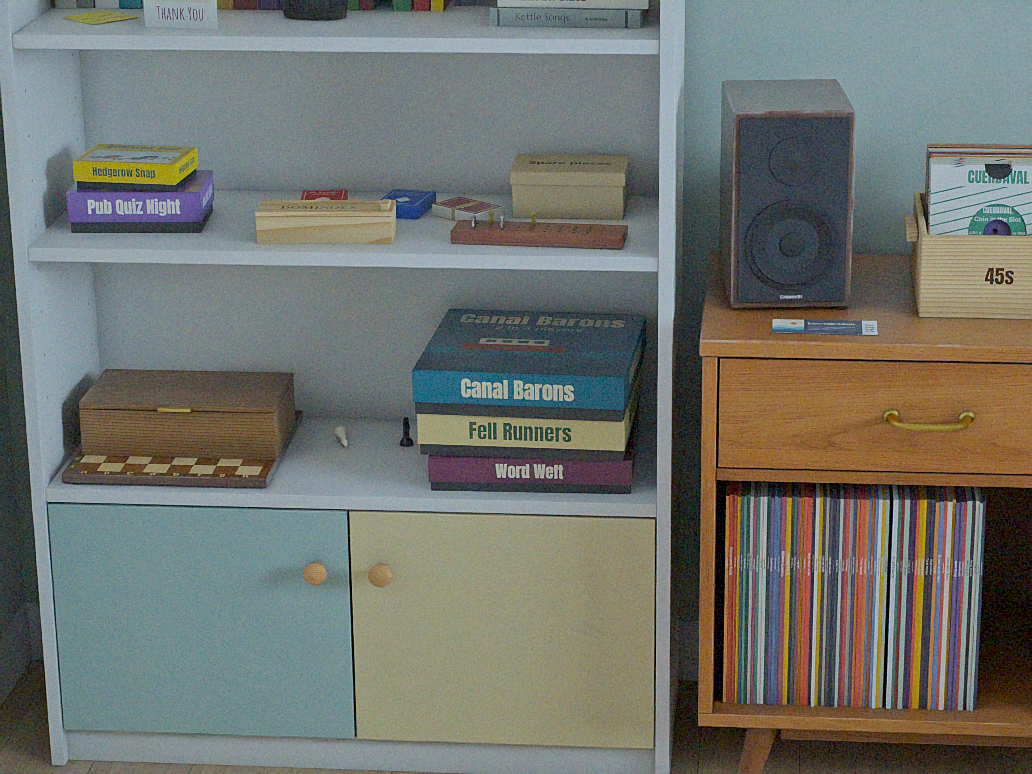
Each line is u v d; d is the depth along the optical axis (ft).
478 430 12.185
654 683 12.412
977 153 11.995
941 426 11.327
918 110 12.626
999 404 11.420
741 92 11.909
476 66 12.648
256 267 13.084
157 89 12.838
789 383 11.482
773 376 11.479
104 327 13.265
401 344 13.141
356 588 12.378
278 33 11.635
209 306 13.174
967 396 11.423
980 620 11.902
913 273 12.217
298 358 13.218
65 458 12.723
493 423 12.164
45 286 12.310
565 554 12.220
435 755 12.687
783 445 11.577
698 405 13.214
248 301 13.146
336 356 13.195
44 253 11.997
